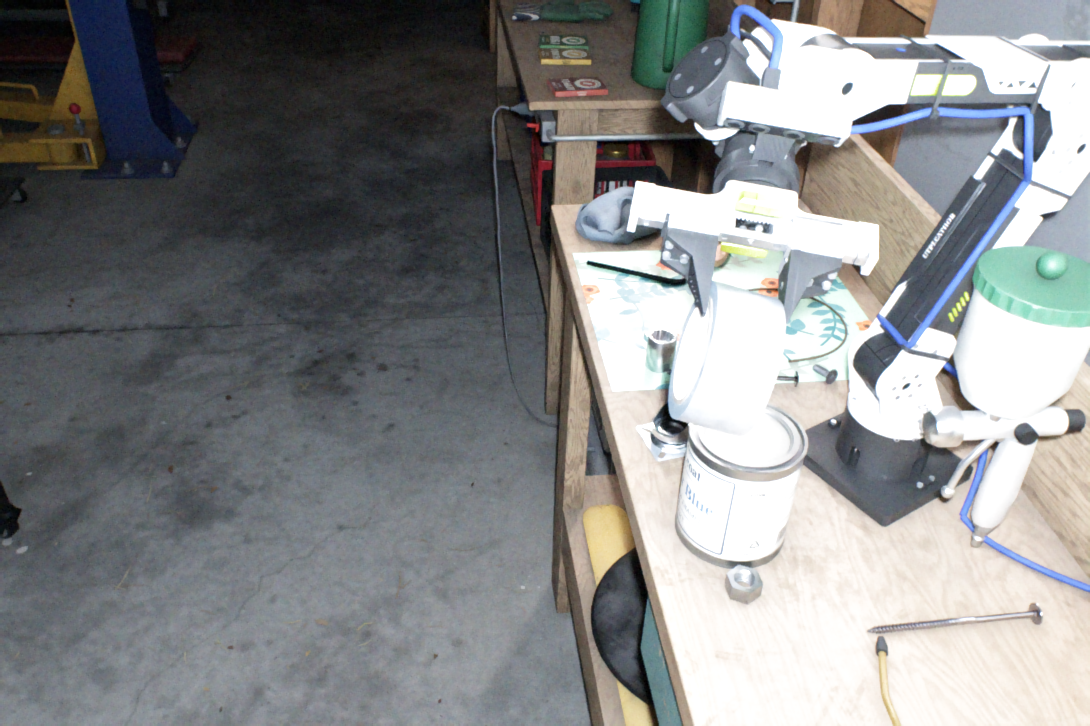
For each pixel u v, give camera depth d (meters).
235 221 3.300
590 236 1.426
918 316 0.904
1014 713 0.791
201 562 2.039
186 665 1.828
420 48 4.900
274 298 2.905
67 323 2.757
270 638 1.885
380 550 2.084
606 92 2.000
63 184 3.488
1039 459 0.982
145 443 2.344
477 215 3.399
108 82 3.463
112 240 3.162
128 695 1.770
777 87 0.668
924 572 0.915
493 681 1.822
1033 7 1.173
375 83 4.459
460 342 2.747
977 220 0.870
